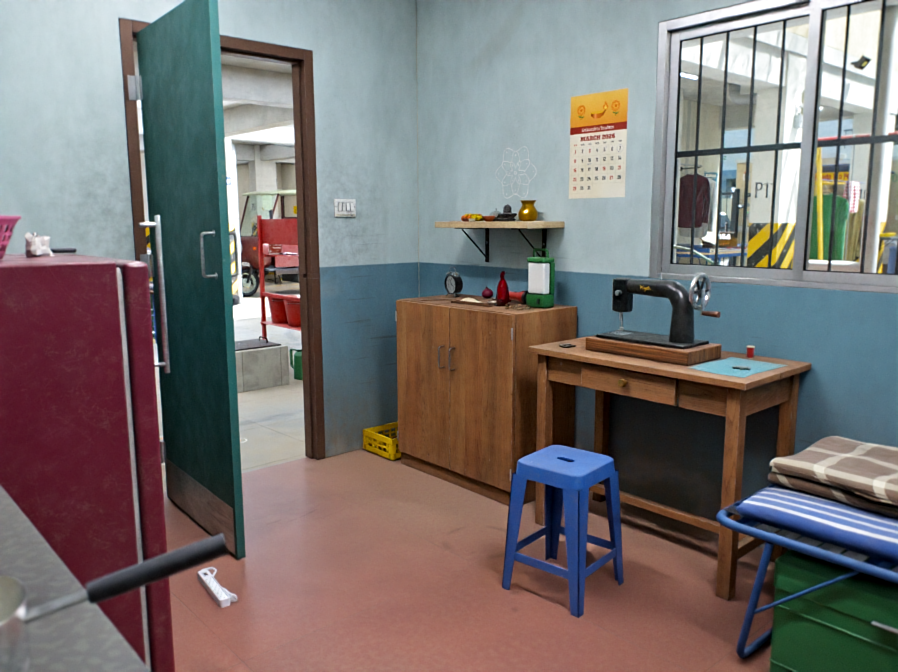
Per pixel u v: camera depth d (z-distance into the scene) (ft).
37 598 2.710
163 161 9.515
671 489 10.055
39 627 2.516
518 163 11.509
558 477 7.630
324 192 12.104
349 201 12.411
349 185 12.409
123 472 5.011
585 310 10.832
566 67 10.622
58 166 9.459
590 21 10.231
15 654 2.058
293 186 60.701
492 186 11.985
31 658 2.338
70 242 9.654
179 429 10.102
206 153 8.349
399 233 13.226
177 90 8.865
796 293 8.514
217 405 8.875
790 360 8.582
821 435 8.473
